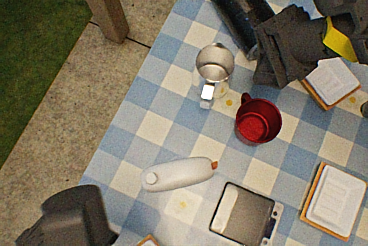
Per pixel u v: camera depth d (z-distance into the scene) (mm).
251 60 767
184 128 742
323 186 693
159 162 723
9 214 1408
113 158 724
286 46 482
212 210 701
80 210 313
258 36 497
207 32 800
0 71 1594
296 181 718
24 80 1553
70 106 1526
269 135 722
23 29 1649
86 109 1523
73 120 1510
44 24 1657
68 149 1478
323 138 741
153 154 727
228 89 744
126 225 691
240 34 722
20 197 1425
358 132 746
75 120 1510
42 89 1543
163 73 773
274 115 692
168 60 781
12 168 1454
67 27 1622
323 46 443
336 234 657
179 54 785
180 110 752
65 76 1560
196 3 819
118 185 710
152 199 704
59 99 1533
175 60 782
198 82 693
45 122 1506
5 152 1471
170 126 743
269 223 689
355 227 696
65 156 1470
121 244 682
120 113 749
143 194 706
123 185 710
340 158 731
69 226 308
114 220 693
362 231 695
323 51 451
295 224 696
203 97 656
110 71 1570
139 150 729
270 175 720
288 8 518
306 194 711
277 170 723
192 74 734
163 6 1657
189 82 769
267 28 475
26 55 1615
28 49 1623
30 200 1423
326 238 690
